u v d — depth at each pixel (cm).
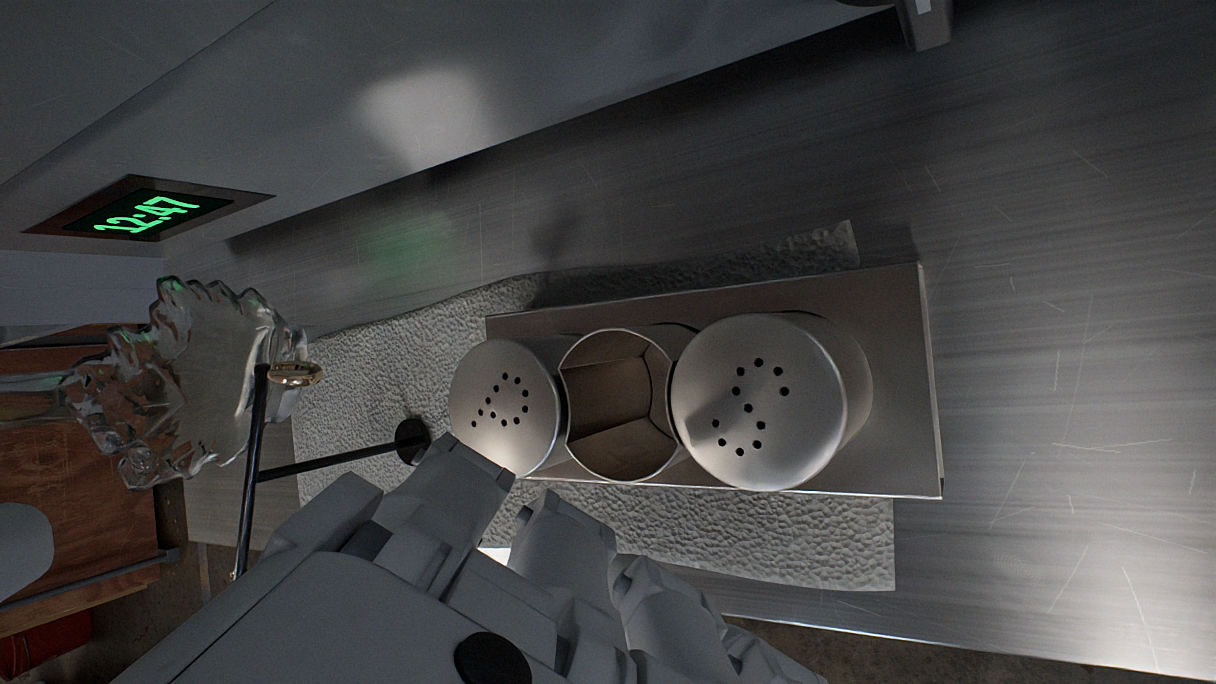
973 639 17.7
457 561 5.9
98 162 20.8
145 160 21.1
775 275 20.1
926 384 16.2
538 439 17.9
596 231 23.7
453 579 6.1
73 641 268.4
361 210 30.8
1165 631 15.5
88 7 11.0
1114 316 15.8
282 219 31.2
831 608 19.7
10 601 191.2
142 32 12.0
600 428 19.4
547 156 24.8
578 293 24.1
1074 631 16.4
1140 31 15.3
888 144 18.3
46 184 22.3
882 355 16.7
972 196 17.3
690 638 8.2
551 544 8.7
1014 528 17.1
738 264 20.6
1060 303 16.3
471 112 20.2
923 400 16.2
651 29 16.1
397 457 29.9
